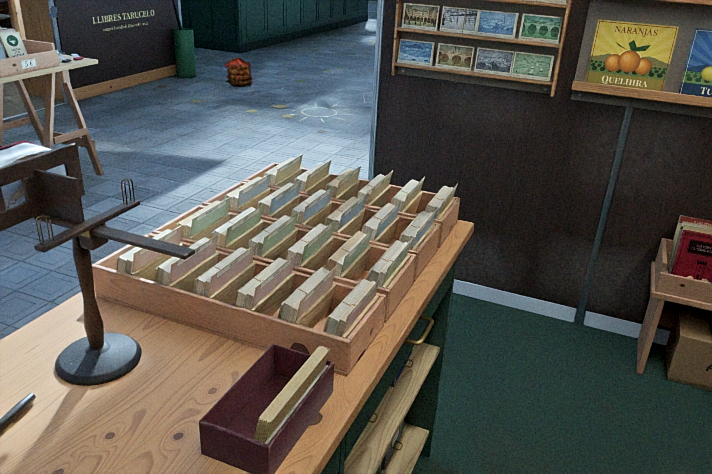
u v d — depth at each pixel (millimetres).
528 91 2387
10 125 3790
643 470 1946
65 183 904
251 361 1059
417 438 1872
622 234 2459
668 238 2396
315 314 1119
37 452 857
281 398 845
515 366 2391
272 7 8512
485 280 2777
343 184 1562
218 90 6173
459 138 2568
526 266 2673
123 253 1251
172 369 1030
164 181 3941
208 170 4147
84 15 5440
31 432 890
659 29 2128
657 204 2363
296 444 893
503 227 2645
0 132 3688
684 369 2313
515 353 2467
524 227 2608
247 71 6309
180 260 1138
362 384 1019
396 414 1511
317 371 936
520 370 2371
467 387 2266
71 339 1091
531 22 2268
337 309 1035
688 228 2243
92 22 5537
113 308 1184
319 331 1026
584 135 2369
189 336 1115
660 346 2557
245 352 1081
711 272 2199
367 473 1342
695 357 2278
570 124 2374
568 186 2469
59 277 2825
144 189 3801
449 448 1991
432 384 1832
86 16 5462
